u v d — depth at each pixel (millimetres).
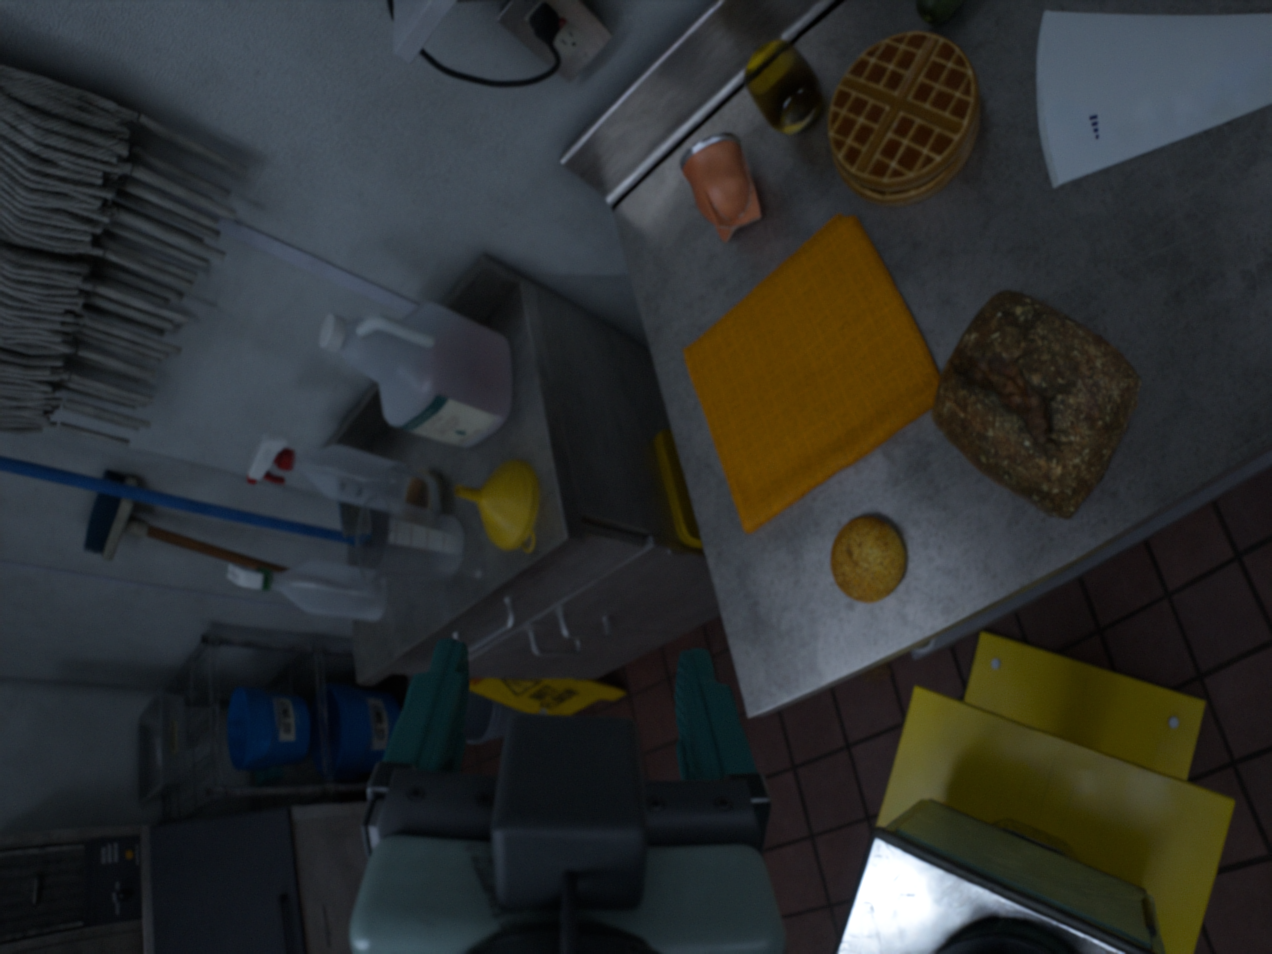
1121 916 418
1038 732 638
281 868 1677
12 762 1725
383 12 678
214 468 1265
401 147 835
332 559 1739
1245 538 997
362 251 957
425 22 523
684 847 146
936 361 620
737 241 806
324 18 659
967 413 526
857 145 671
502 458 1033
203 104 683
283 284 955
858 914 510
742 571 724
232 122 717
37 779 1764
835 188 726
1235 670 973
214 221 743
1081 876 486
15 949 1286
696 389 788
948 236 629
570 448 1002
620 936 120
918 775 716
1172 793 536
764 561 709
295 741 1996
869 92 675
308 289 981
